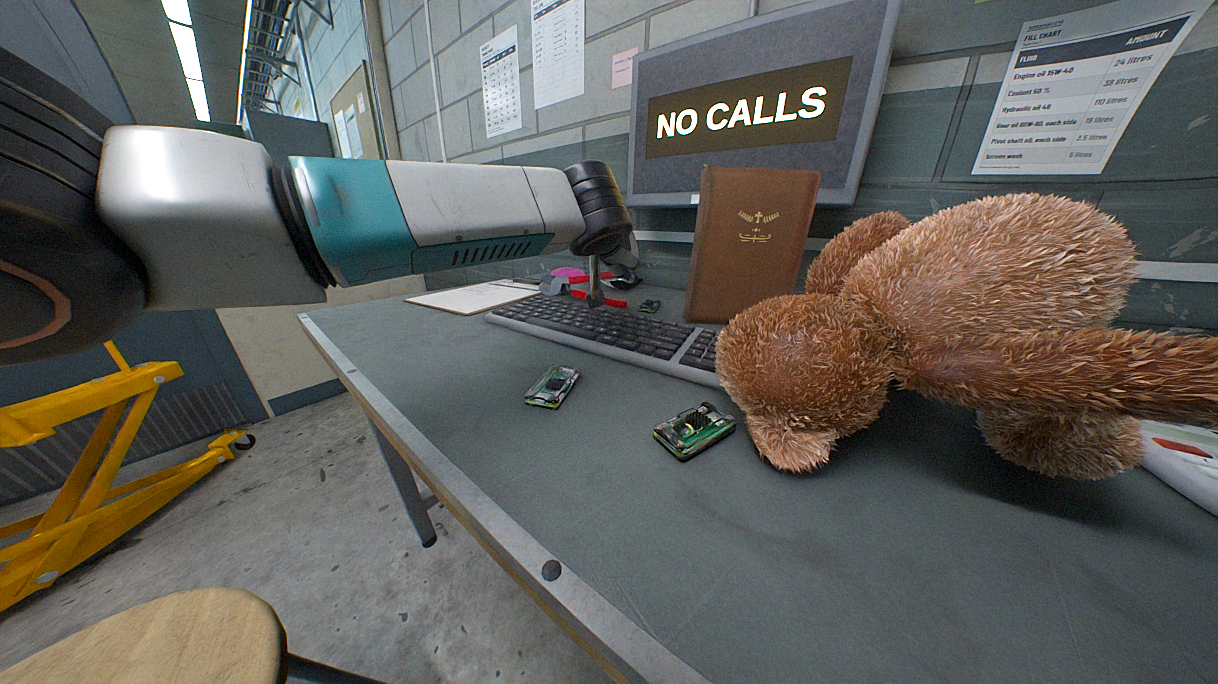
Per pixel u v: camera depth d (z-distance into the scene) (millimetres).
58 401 566
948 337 143
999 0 335
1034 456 161
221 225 98
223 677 208
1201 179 289
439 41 1016
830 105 416
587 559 131
